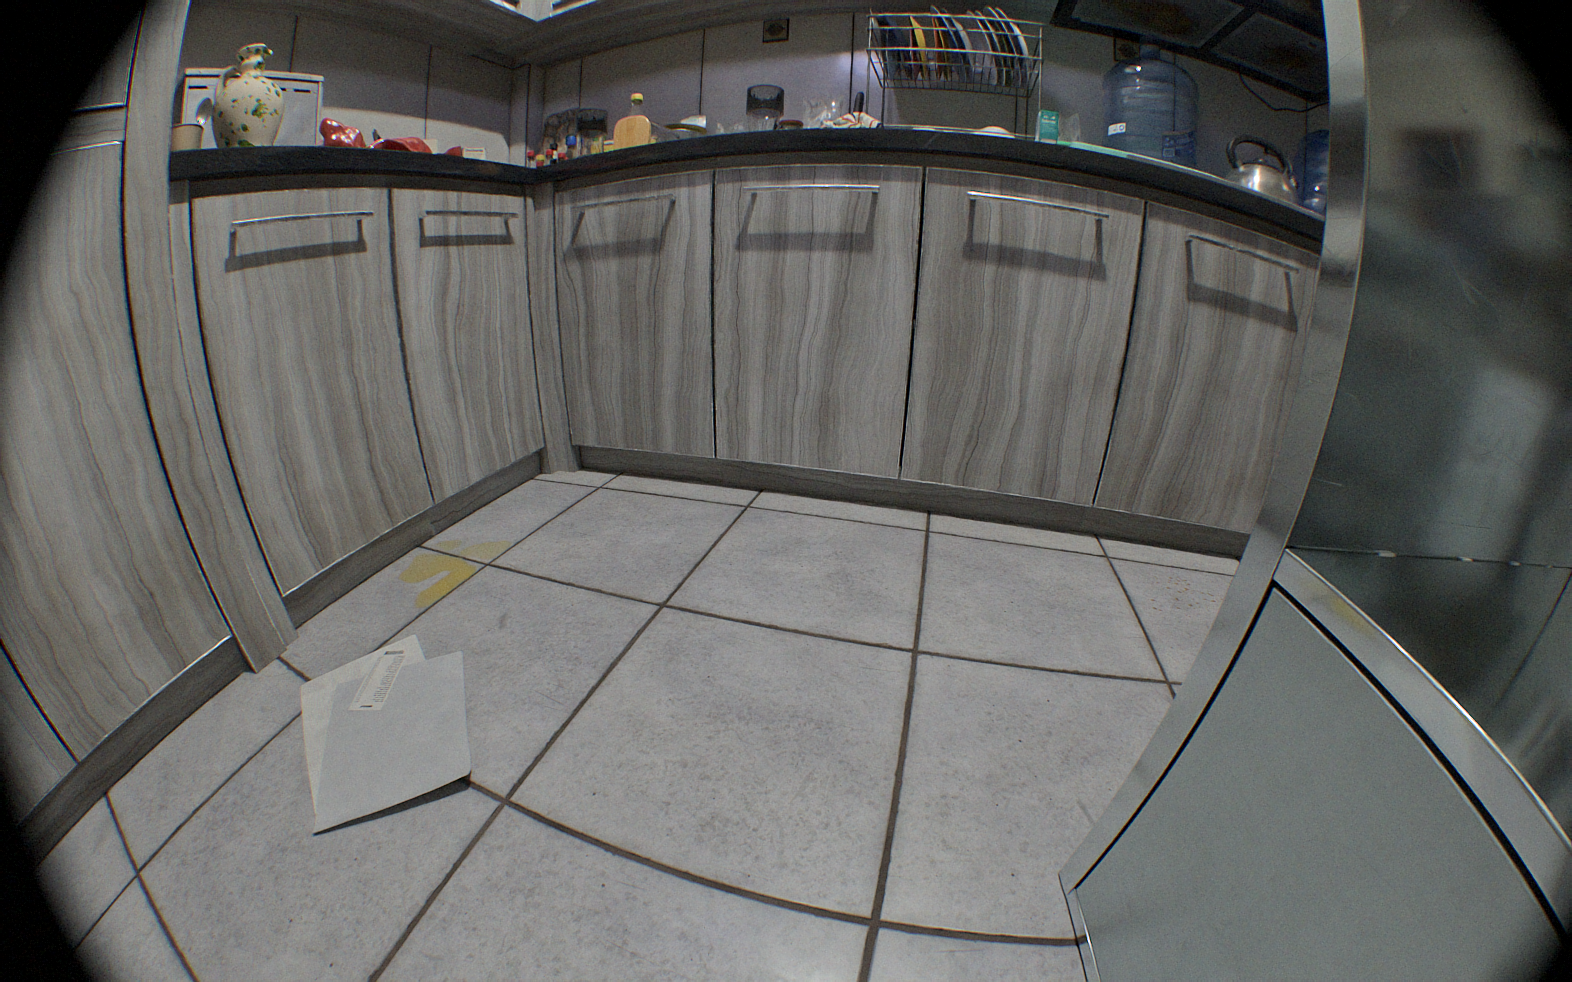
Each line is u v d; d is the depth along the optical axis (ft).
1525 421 0.484
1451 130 0.282
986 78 3.650
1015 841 1.465
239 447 1.556
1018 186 2.591
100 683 0.783
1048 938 1.146
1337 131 0.409
